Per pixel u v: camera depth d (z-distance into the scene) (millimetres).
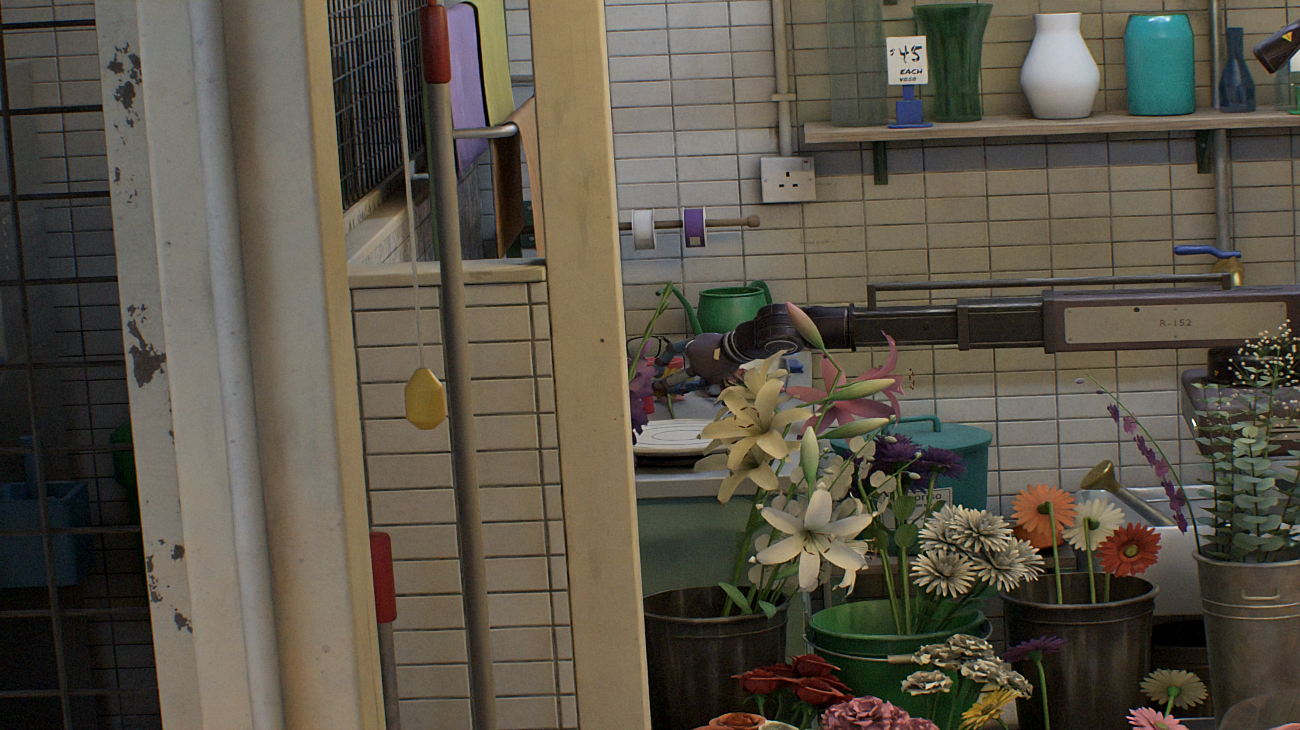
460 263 3784
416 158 5211
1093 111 5700
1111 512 4706
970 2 5682
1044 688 4394
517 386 4007
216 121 1633
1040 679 4396
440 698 4089
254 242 1661
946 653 4351
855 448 4544
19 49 5751
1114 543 4347
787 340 4987
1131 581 4587
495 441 4021
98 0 1667
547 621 4065
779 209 5765
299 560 1693
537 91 3945
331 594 1697
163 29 1641
